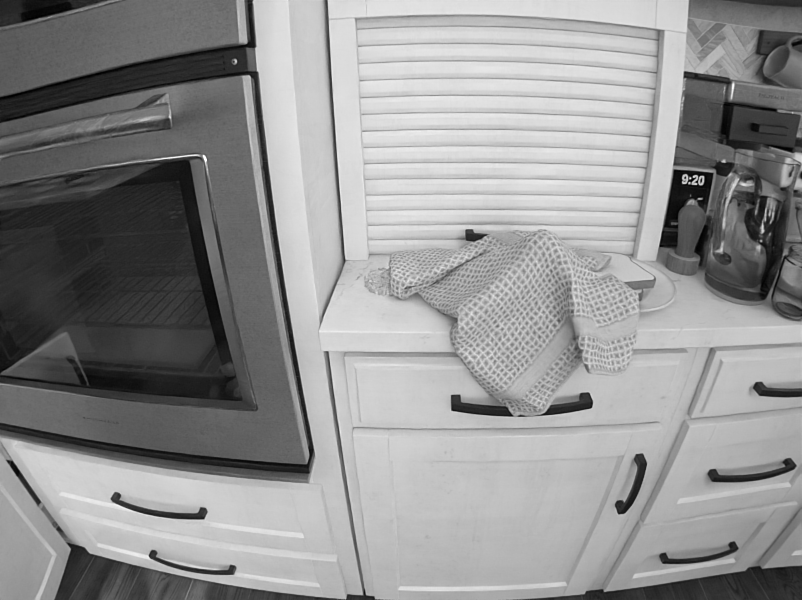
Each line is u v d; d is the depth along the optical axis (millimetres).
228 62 451
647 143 684
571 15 585
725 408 640
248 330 584
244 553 903
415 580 919
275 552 901
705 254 701
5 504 822
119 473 810
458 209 767
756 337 554
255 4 444
